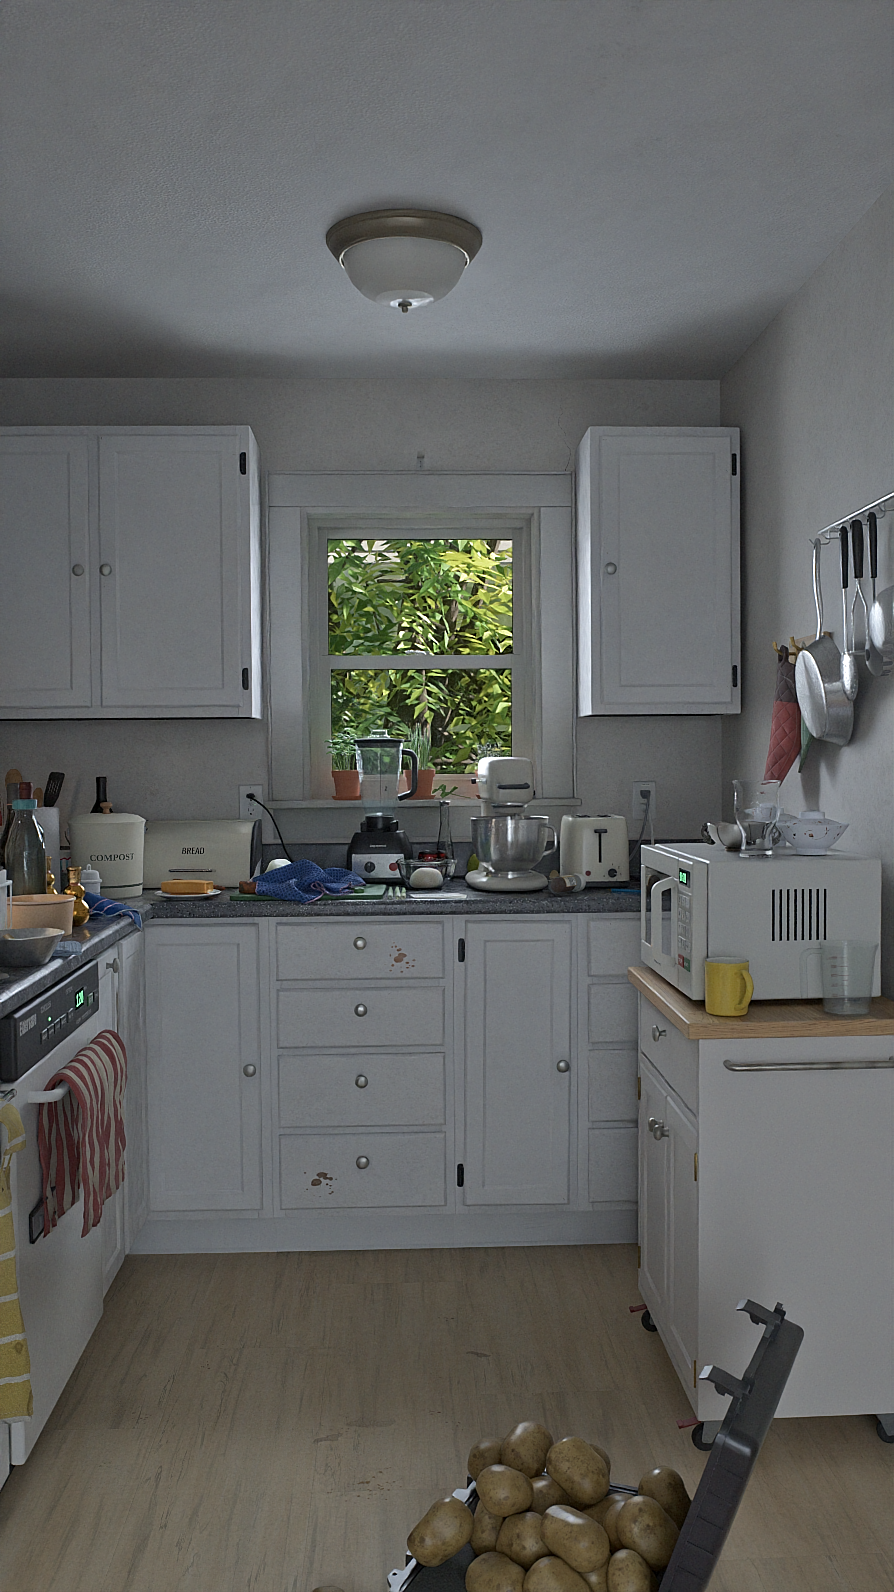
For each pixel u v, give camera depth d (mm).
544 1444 2019
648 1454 2400
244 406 3840
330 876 3465
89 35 1981
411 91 2169
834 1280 2367
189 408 3833
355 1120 3310
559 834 3905
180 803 3870
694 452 3584
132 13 1923
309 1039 3298
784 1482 2299
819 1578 2024
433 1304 3075
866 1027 2342
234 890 3542
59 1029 2351
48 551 3520
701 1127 2347
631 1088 3339
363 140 2344
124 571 3531
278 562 3841
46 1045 2273
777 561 3335
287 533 3839
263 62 2070
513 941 3317
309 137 2330
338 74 2111
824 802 2986
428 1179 3323
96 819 3330
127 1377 2715
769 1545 2113
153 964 3275
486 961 3317
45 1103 2253
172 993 3285
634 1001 3331
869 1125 2360
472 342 3525
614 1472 2340
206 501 3534
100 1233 2686
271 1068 3316
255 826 3697
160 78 2115
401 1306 3065
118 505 3524
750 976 2349
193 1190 3303
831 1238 2364
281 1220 3419
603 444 3571
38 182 2498
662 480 3587
